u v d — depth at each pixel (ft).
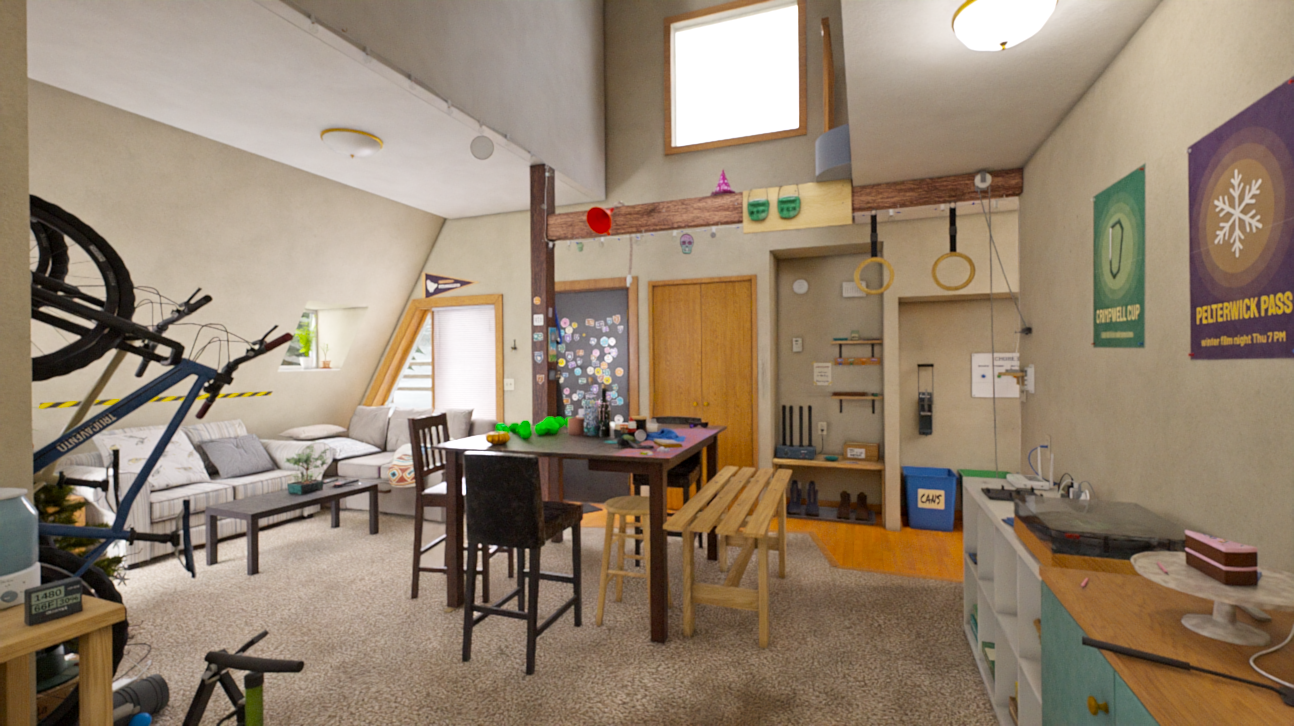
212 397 7.437
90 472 12.634
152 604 10.748
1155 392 5.917
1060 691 4.183
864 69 7.013
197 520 13.793
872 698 7.561
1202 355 5.081
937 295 14.522
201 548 13.991
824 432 17.010
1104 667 3.407
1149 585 4.255
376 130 12.267
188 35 8.657
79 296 6.847
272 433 18.835
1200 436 5.131
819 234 15.473
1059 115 8.409
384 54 9.577
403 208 18.234
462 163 14.359
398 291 20.021
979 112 8.279
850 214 11.774
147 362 8.026
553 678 8.111
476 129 12.266
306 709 7.441
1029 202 10.323
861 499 16.038
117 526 6.250
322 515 16.915
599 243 17.870
